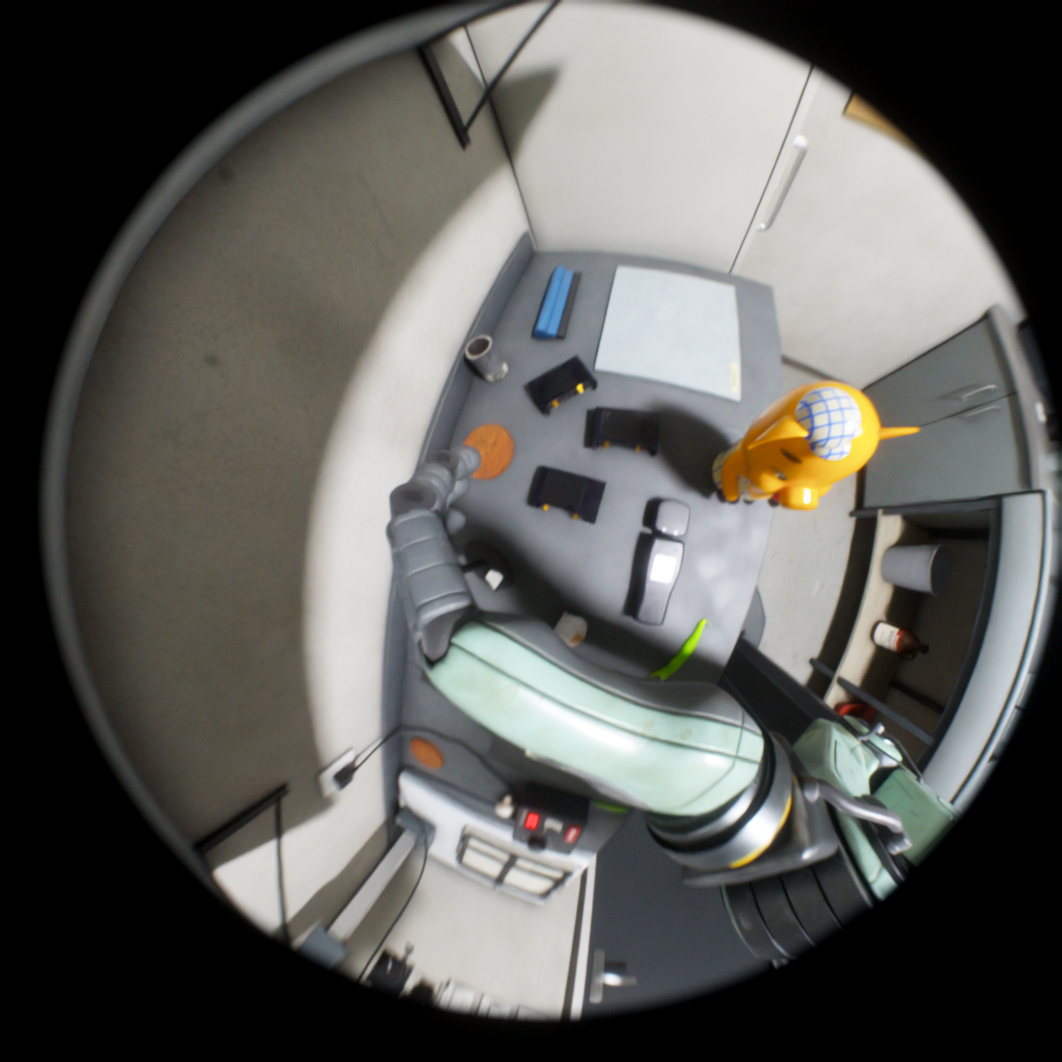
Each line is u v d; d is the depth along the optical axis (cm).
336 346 18.9
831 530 90.5
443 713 40.1
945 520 41.9
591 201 30.8
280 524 18.3
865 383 76.1
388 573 37.0
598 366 37.9
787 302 67.5
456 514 16.0
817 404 11.1
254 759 11.7
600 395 38.3
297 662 20.5
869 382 73.6
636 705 5.6
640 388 37.0
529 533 39.0
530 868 28.4
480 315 38.0
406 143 10.8
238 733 11.0
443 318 32.0
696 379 34.3
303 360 16.1
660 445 35.8
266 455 15.5
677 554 31.4
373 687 35.1
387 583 37.1
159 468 6.6
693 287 35.1
